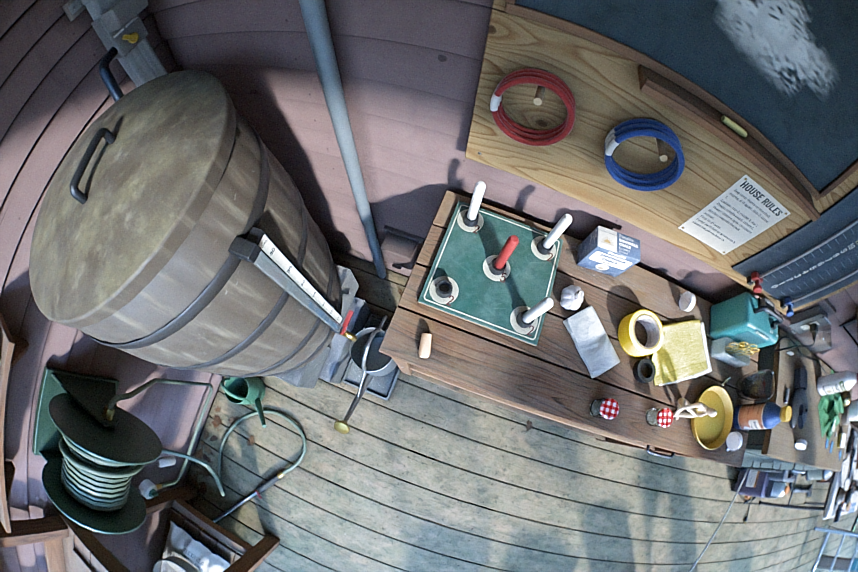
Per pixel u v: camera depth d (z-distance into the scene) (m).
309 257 0.714
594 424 0.640
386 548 1.261
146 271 0.324
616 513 1.297
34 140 0.319
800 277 0.436
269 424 1.419
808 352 0.641
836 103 0.125
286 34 0.519
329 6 0.437
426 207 0.999
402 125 0.698
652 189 0.462
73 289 0.298
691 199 0.484
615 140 0.417
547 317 0.711
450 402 1.473
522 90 0.456
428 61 0.509
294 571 1.199
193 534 1.024
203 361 0.561
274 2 0.440
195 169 0.352
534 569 1.223
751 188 0.377
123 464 0.523
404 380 1.500
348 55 0.540
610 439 1.289
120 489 0.523
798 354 0.640
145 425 0.718
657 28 0.257
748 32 0.172
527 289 0.717
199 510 1.260
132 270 0.311
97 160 0.351
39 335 0.479
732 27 0.185
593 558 1.226
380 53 0.520
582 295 0.688
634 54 0.305
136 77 0.493
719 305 0.680
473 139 0.605
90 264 0.306
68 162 0.369
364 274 1.649
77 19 0.250
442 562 1.242
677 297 0.731
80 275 0.302
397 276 1.649
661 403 0.652
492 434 1.430
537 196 0.757
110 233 0.316
